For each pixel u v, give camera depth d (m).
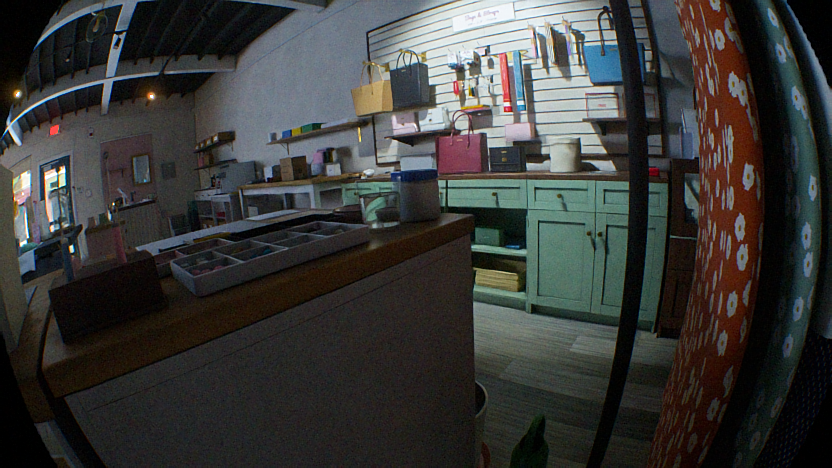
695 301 0.385
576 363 1.558
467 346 0.584
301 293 0.322
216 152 5.598
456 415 0.579
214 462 0.239
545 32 2.033
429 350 0.496
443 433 0.550
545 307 2.121
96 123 4.305
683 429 0.224
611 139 1.972
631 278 0.381
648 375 1.336
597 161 2.080
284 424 0.306
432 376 0.508
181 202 6.156
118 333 0.192
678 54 1.553
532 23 2.065
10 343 0.080
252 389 0.279
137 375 0.192
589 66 1.708
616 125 1.929
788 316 0.148
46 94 1.975
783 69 0.122
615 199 1.681
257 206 4.022
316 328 0.337
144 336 0.201
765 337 0.190
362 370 0.392
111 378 0.172
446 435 0.559
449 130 2.496
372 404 0.408
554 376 1.488
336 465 0.362
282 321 0.306
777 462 0.141
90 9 1.201
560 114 2.137
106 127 4.526
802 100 0.108
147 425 0.192
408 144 2.884
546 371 1.537
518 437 1.146
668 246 1.633
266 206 4.147
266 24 3.769
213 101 5.386
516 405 1.332
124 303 0.215
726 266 0.199
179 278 0.304
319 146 3.701
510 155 2.118
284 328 0.307
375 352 0.407
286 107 3.954
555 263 1.971
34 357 0.113
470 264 0.567
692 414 0.206
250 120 4.578
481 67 2.399
